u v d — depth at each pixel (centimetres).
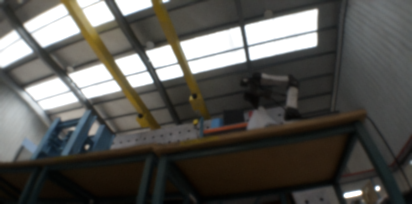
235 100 1164.5
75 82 1087.8
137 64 1033.4
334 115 91.0
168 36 763.3
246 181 131.4
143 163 127.0
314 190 657.1
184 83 1093.5
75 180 149.0
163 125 1281.9
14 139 1079.0
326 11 839.8
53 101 1203.9
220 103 1180.9
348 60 846.7
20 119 1147.2
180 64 849.9
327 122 90.6
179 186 142.4
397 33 512.8
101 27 871.3
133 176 140.0
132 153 119.0
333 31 898.0
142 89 1130.8
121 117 1247.6
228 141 100.2
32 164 134.7
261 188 139.6
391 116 615.8
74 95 1084.0
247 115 983.0
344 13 776.9
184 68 863.8
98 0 780.0
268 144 95.2
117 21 786.8
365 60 714.8
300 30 903.9
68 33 881.5
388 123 638.2
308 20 873.8
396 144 605.0
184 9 828.9
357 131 86.5
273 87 1102.4
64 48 940.2
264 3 816.6
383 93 643.7
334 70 1005.1
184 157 103.0
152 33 906.8
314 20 872.3
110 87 1127.4
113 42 932.6
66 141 596.6
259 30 910.3
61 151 572.2
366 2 625.8
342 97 984.6
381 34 587.2
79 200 173.4
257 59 1000.7
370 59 681.0
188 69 879.1
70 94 1165.4
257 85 127.5
